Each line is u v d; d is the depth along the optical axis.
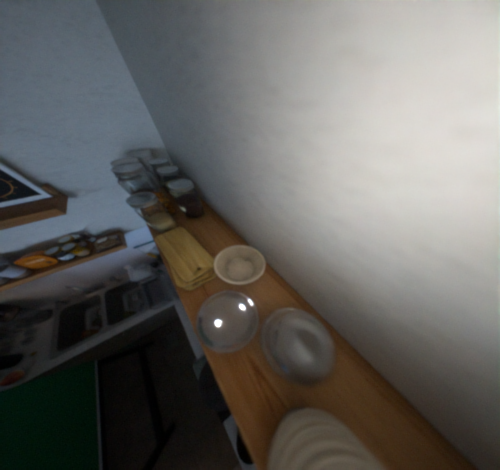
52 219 0.713
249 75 0.153
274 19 0.111
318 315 0.345
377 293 0.179
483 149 0.074
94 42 0.417
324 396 0.256
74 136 0.538
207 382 0.514
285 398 0.254
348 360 0.289
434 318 0.141
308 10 0.095
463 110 0.073
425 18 0.068
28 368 0.895
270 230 0.312
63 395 0.769
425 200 0.101
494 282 0.097
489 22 0.058
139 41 0.307
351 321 0.259
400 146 0.096
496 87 0.064
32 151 0.516
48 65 0.410
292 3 0.099
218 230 0.542
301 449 0.158
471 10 0.060
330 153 0.132
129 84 0.507
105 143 0.595
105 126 0.557
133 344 1.649
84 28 0.395
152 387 1.292
